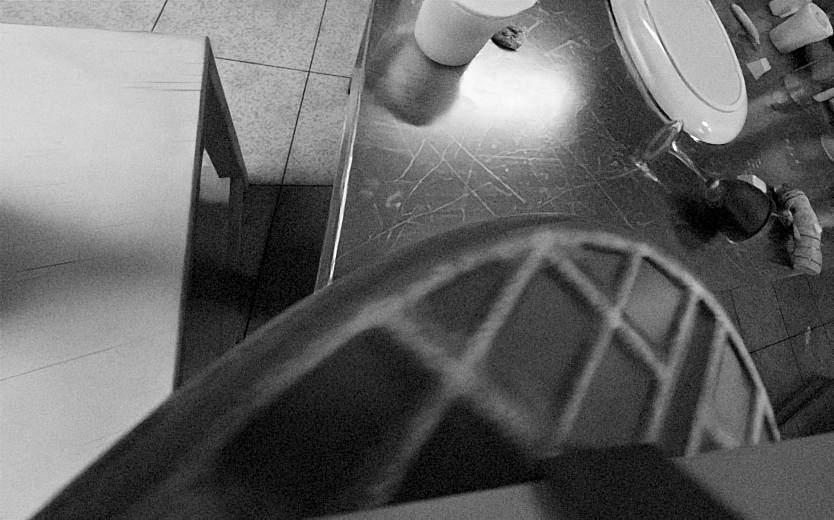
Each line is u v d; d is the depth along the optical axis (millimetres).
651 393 89
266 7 1006
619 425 82
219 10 942
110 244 307
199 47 397
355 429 54
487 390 65
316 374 53
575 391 76
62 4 789
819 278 1874
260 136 877
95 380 276
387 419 57
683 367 102
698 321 110
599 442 78
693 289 106
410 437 57
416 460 57
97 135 329
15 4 751
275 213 831
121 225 315
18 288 275
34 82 323
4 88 312
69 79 335
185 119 366
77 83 337
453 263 67
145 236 319
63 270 289
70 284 288
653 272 100
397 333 59
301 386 52
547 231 81
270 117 904
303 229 846
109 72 351
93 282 294
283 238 820
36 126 313
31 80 322
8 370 259
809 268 458
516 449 66
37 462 250
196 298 616
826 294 1847
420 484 57
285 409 50
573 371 77
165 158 347
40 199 298
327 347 53
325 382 54
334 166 932
